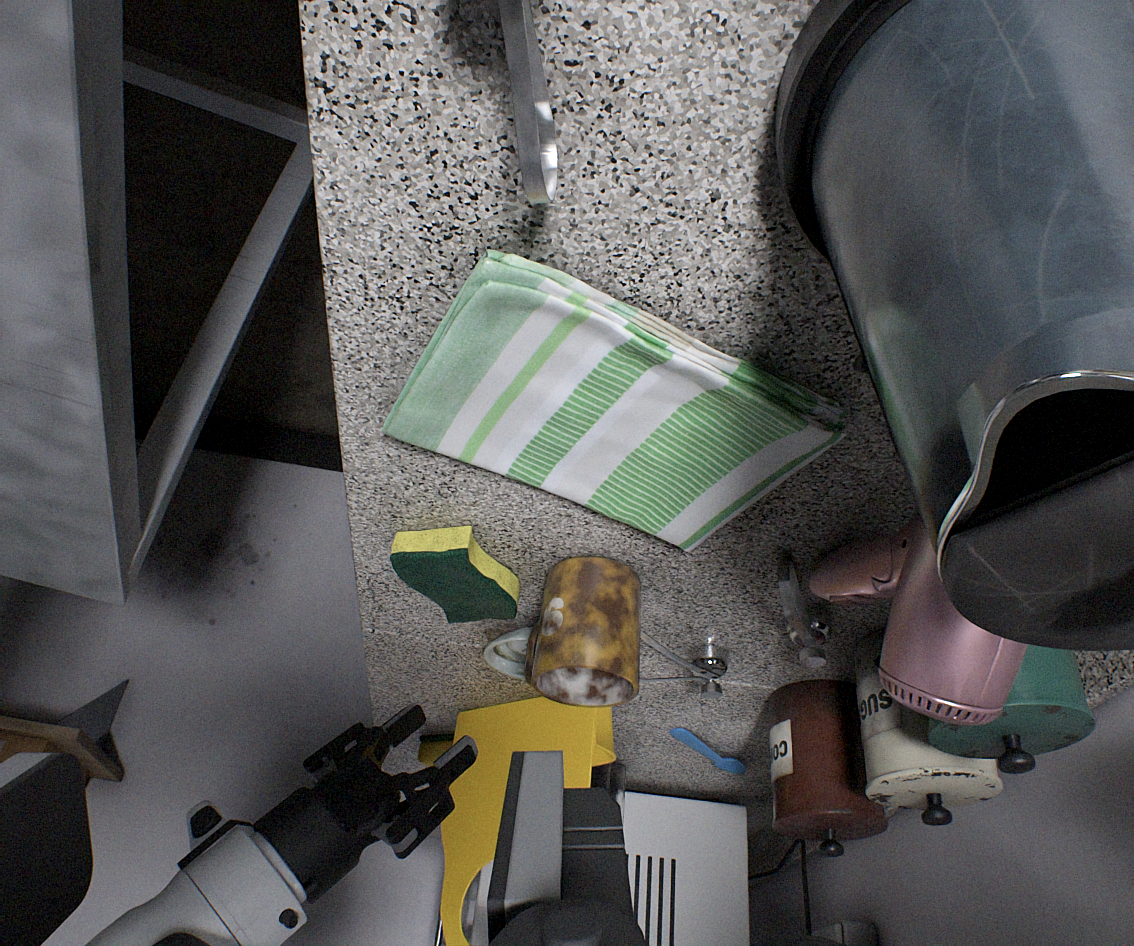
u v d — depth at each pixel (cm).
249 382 190.3
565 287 41.7
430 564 63.0
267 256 97.4
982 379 20.0
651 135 35.9
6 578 169.3
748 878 114.1
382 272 43.5
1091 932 60.7
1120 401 30.5
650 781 112.2
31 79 32.5
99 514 60.7
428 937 145.2
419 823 61.2
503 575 66.7
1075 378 16.6
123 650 165.3
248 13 120.6
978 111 23.1
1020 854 70.9
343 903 146.0
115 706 156.8
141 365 188.3
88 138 35.7
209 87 109.5
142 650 166.0
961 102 23.6
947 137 23.5
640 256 41.3
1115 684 61.1
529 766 10.3
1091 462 29.6
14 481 58.0
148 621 169.7
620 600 62.9
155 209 151.8
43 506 60.5
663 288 42.9
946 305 21.9
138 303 172.1
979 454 18.8
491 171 38.0
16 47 31.3
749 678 81.8
